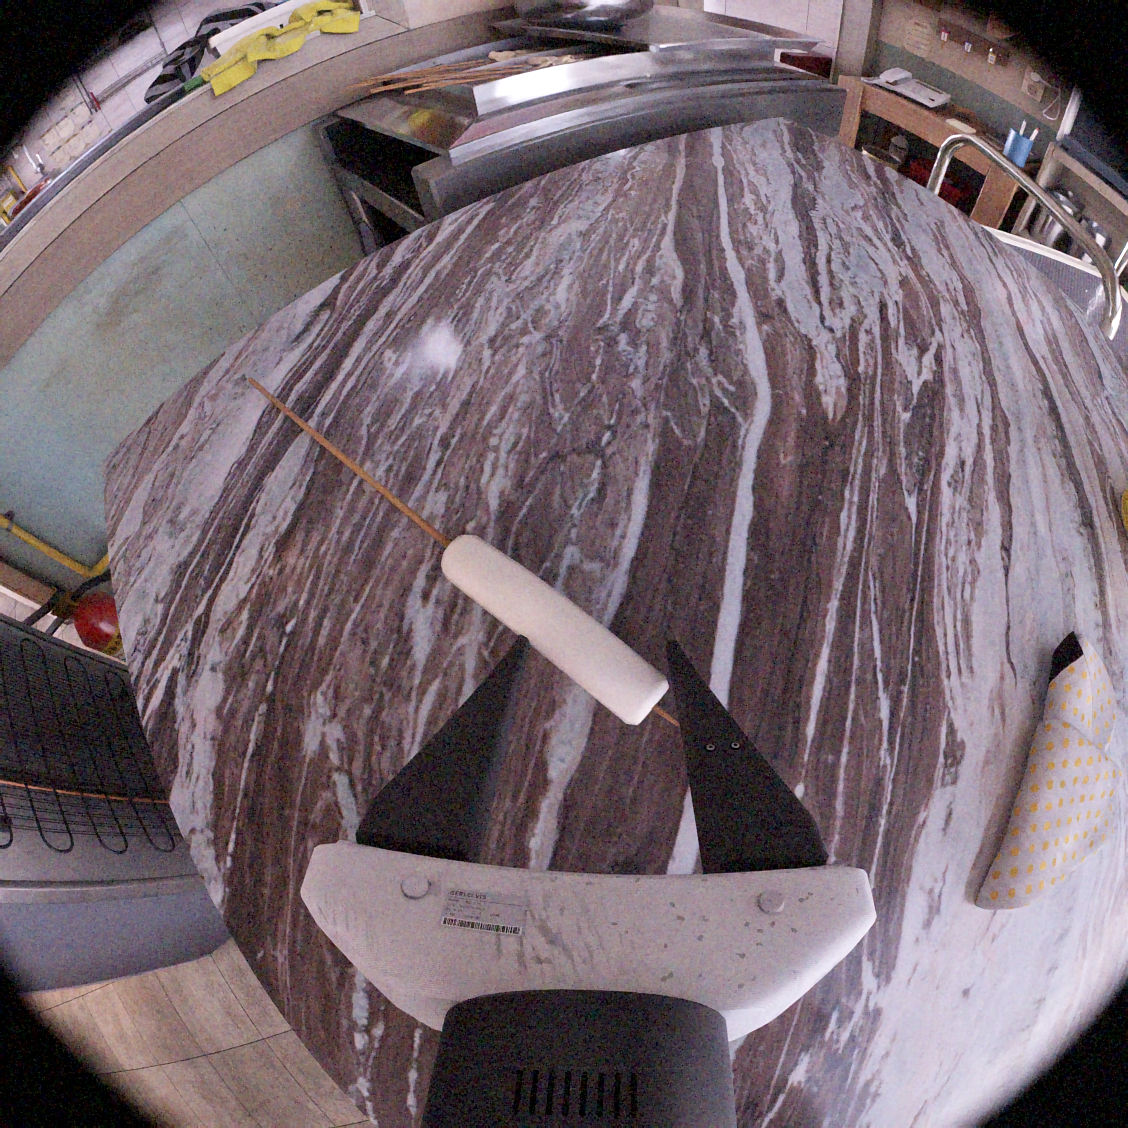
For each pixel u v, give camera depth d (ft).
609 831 0.625
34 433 1.928
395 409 0.934
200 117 1.399
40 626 3.990
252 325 2.683
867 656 0.677
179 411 1.040
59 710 1.655
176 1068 2.032
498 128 1.301
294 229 2.367
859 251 1.050
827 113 1.738
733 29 1.722
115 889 1.290
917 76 2.819
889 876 0.546
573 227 1.135
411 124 1.441
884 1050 0.420
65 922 0.996
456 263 1.113
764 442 0.832
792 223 1.105
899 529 0.748
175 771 0.691
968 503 0.753
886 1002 0.460
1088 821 0.460
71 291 1.595
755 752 0.446
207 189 1.794
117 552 0.891
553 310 1.003
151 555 0.873
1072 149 1.576
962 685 0.637
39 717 1.521
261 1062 2.215
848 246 1.059
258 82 1.443
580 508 0.812
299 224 2.362
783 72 1.612
